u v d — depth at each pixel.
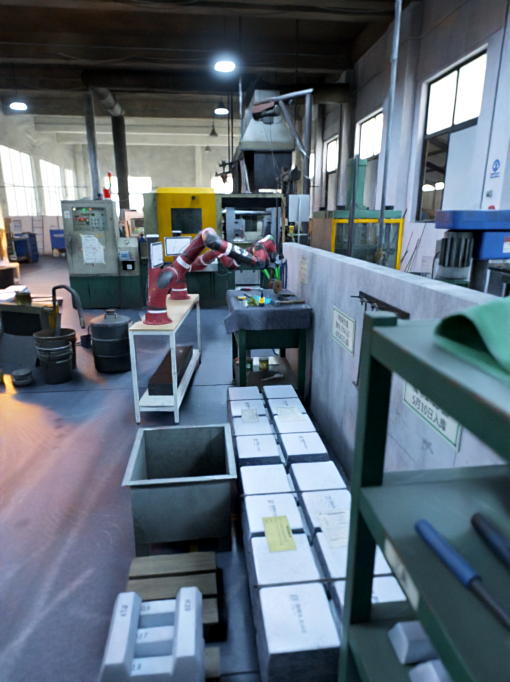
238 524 2.136
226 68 9.759
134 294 7.178
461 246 1.755
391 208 3.323
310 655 1.196
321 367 3.024
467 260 1.788
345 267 2.446
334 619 1.337
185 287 4.053
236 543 2.012
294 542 1.583
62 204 6.667
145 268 7.142
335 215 3.253
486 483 0.918
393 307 1.827
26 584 1.787
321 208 3.779
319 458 2.191
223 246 3.025
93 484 2.458
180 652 1.082
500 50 6.185
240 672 1.441
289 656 1.190
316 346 3.143
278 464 2.182
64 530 2.096
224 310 7.079
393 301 1.839
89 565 1.885
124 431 3.068
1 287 8.368
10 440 2.945
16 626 1.604
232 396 2.881
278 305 3.145
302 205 4.278
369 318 0.825
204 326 6.036
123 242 6.992
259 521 1.694
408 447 1.743
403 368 0.689
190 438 2.290
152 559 1.797
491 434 0.480
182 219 6.978
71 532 2.083
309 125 6.569
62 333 4.431
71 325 6.099
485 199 6.613
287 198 7.635
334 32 11.731
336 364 2.673
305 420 2.537
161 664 1.099
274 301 3.149
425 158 9.194
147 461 2.299
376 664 0.914
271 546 1.564
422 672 0.832
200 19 10.956
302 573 1.446
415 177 9.329
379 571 1.455
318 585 1.399
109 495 2.360
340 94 12.305
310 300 3.278
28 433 3.041
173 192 6.768
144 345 5.138
